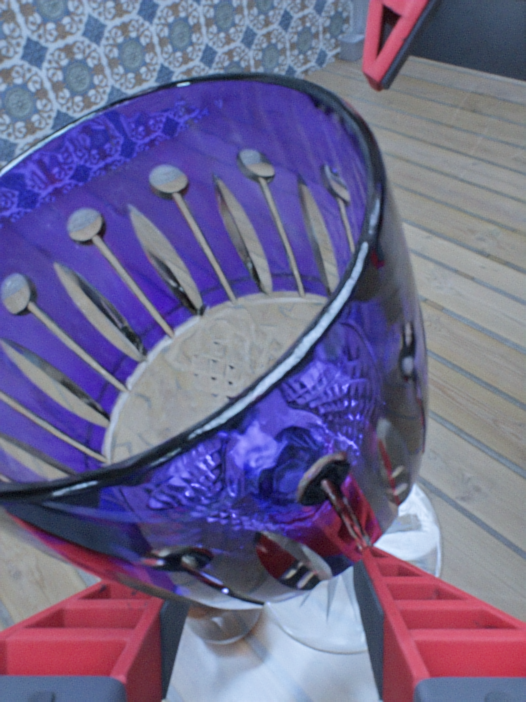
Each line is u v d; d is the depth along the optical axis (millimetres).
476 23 1092
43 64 675
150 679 101
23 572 425
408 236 659
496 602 376
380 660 110
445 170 749
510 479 435
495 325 548
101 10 692
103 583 121
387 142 817
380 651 109
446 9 1117
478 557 397
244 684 358
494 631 99
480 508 422
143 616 105
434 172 748
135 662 91
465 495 430
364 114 885
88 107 743
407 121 854
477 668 97
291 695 351
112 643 98
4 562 432
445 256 627
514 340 532
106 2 692
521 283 584
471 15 1089
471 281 595
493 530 409
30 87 677
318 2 945
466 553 400
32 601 409
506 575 387
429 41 1185
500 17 1053
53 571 423
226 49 857
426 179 739
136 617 110
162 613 109
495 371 509
